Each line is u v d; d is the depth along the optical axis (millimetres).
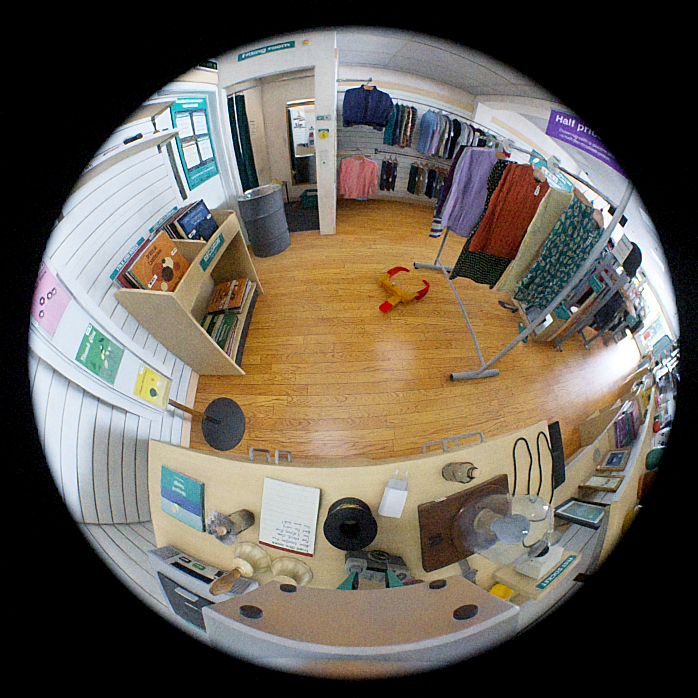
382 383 1318
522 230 715
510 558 188
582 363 1472
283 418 1179
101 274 325
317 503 283
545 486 272
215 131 708
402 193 2778
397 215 2568
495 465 320
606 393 1244
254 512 269
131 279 456
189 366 1135
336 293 1680
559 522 260
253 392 1245
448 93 858
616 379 1357
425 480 316
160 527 186
